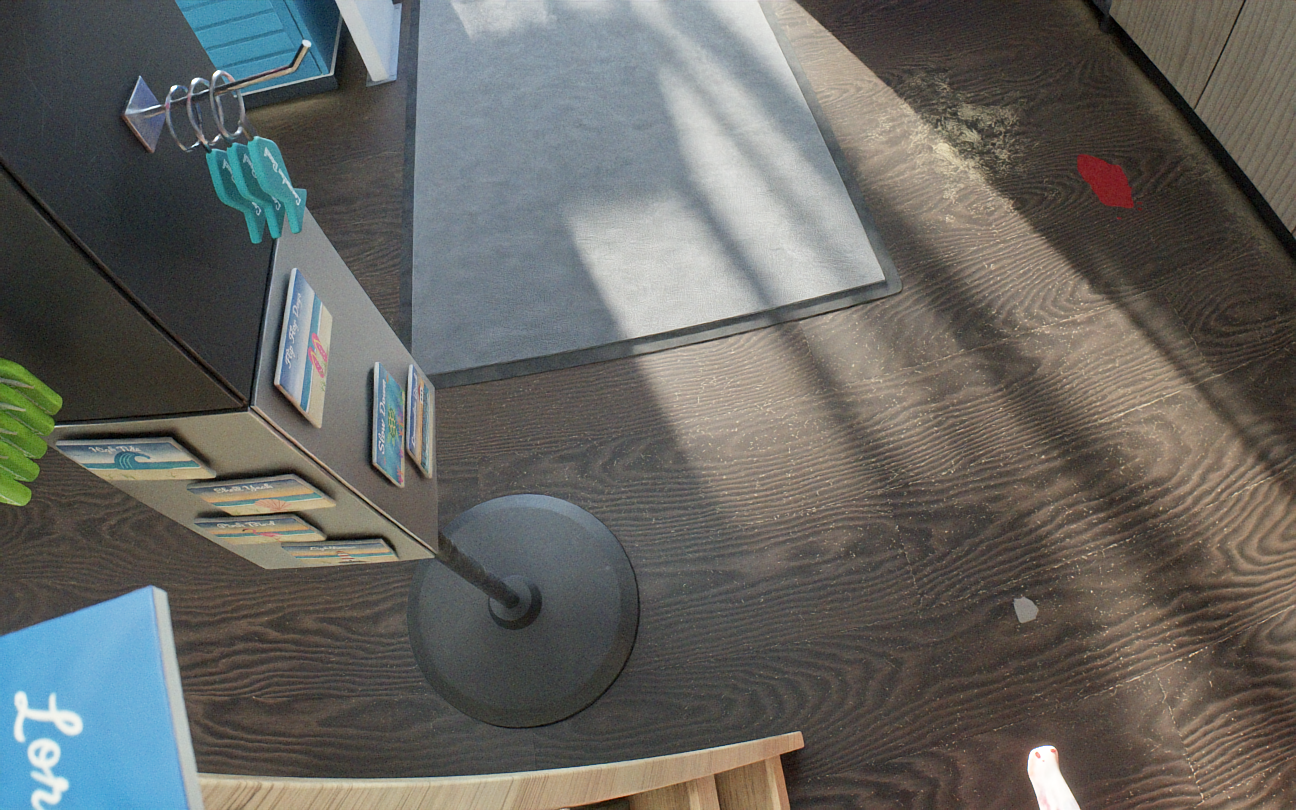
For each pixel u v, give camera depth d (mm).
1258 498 825
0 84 228
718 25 1838
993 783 695
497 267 1475
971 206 1335
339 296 486
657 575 1013
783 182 1472
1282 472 835
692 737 837
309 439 389
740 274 1349
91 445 354
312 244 464
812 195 1434
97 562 1157
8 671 83
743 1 1881
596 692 892
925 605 887
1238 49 1083
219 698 965
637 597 982
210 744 912
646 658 928
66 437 360
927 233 1321
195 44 373
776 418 1150
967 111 1494
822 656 876
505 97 1815
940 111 1512
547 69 1854
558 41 1919
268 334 378
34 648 85
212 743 913
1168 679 709
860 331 1221
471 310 1416
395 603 1049
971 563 910
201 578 1118
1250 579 754
